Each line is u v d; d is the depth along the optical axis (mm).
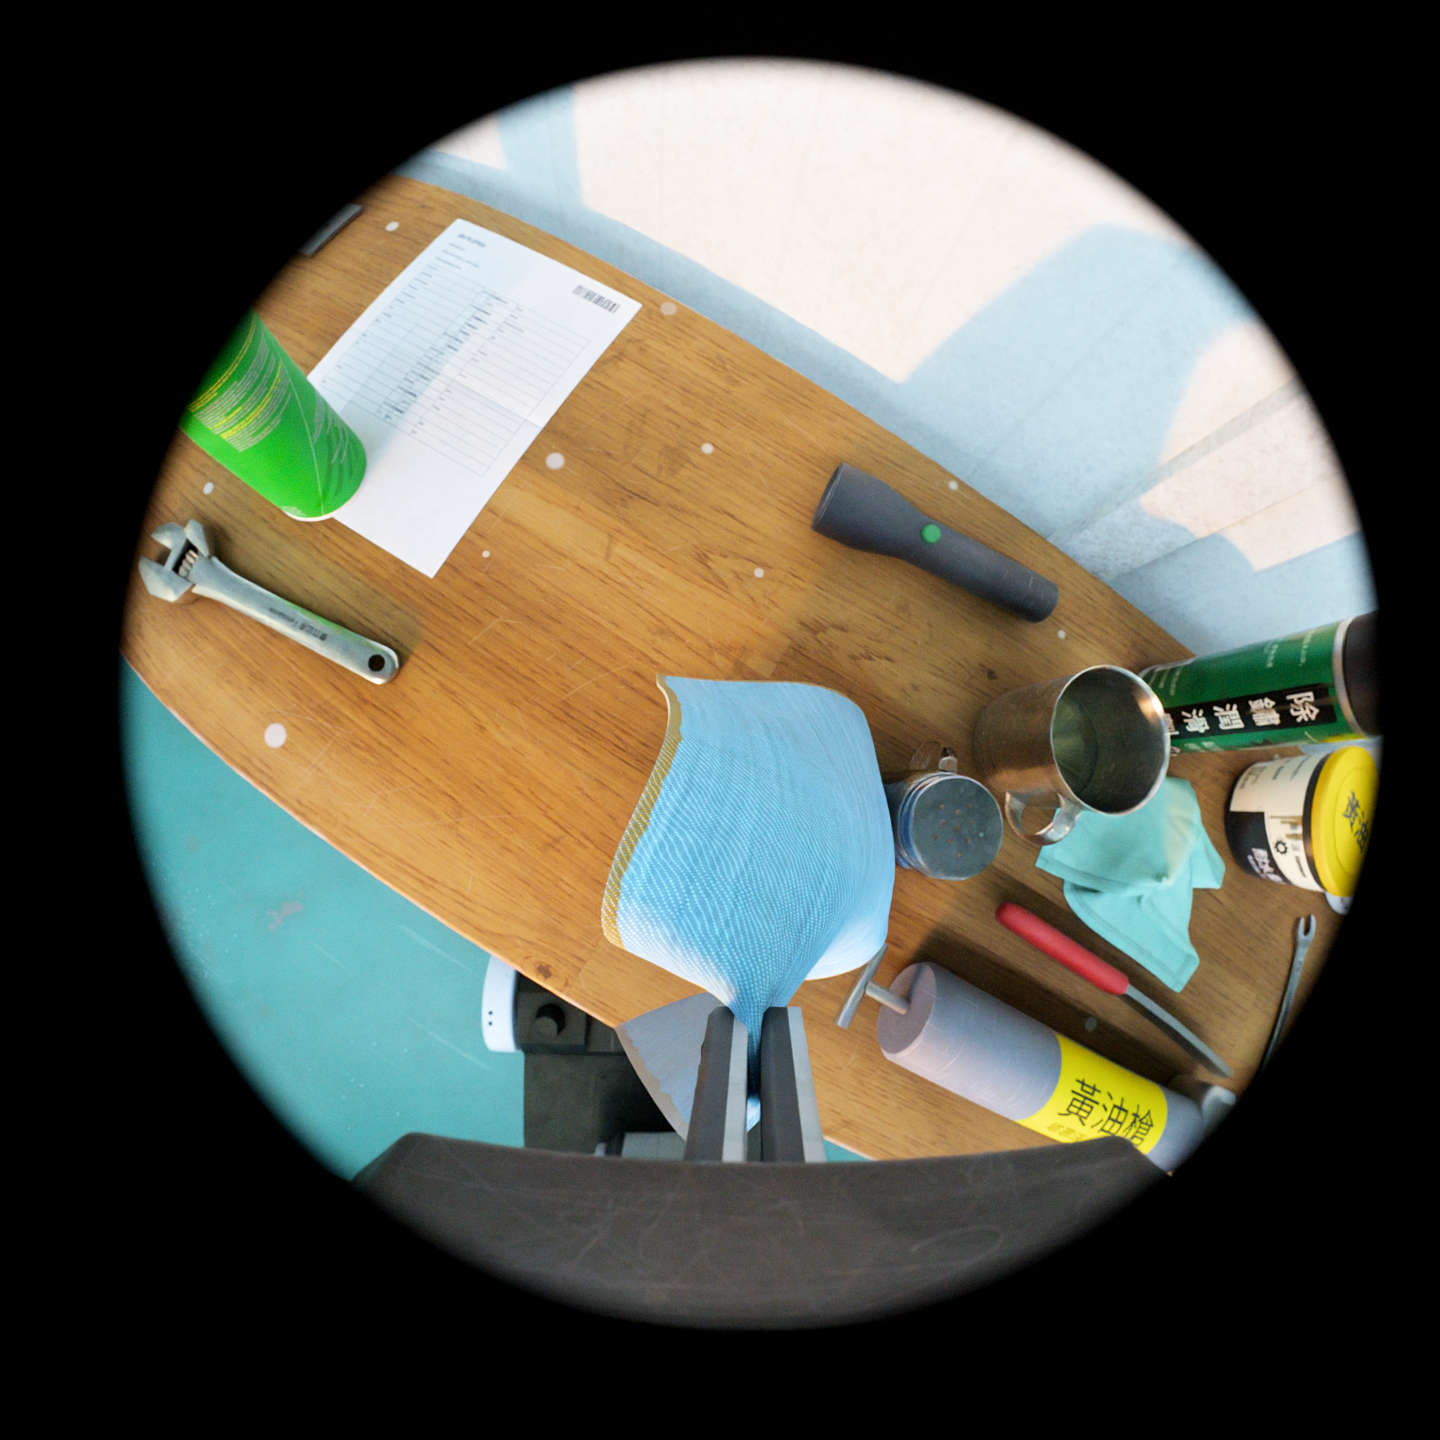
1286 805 322
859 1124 310
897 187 267
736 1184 56
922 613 360
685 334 365
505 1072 985
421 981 987
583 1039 824
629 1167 58
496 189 403
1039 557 379
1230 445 265
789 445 364
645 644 332
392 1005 972
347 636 301
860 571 358
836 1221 51
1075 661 372
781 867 136
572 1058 856
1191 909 360
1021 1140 321
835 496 316
